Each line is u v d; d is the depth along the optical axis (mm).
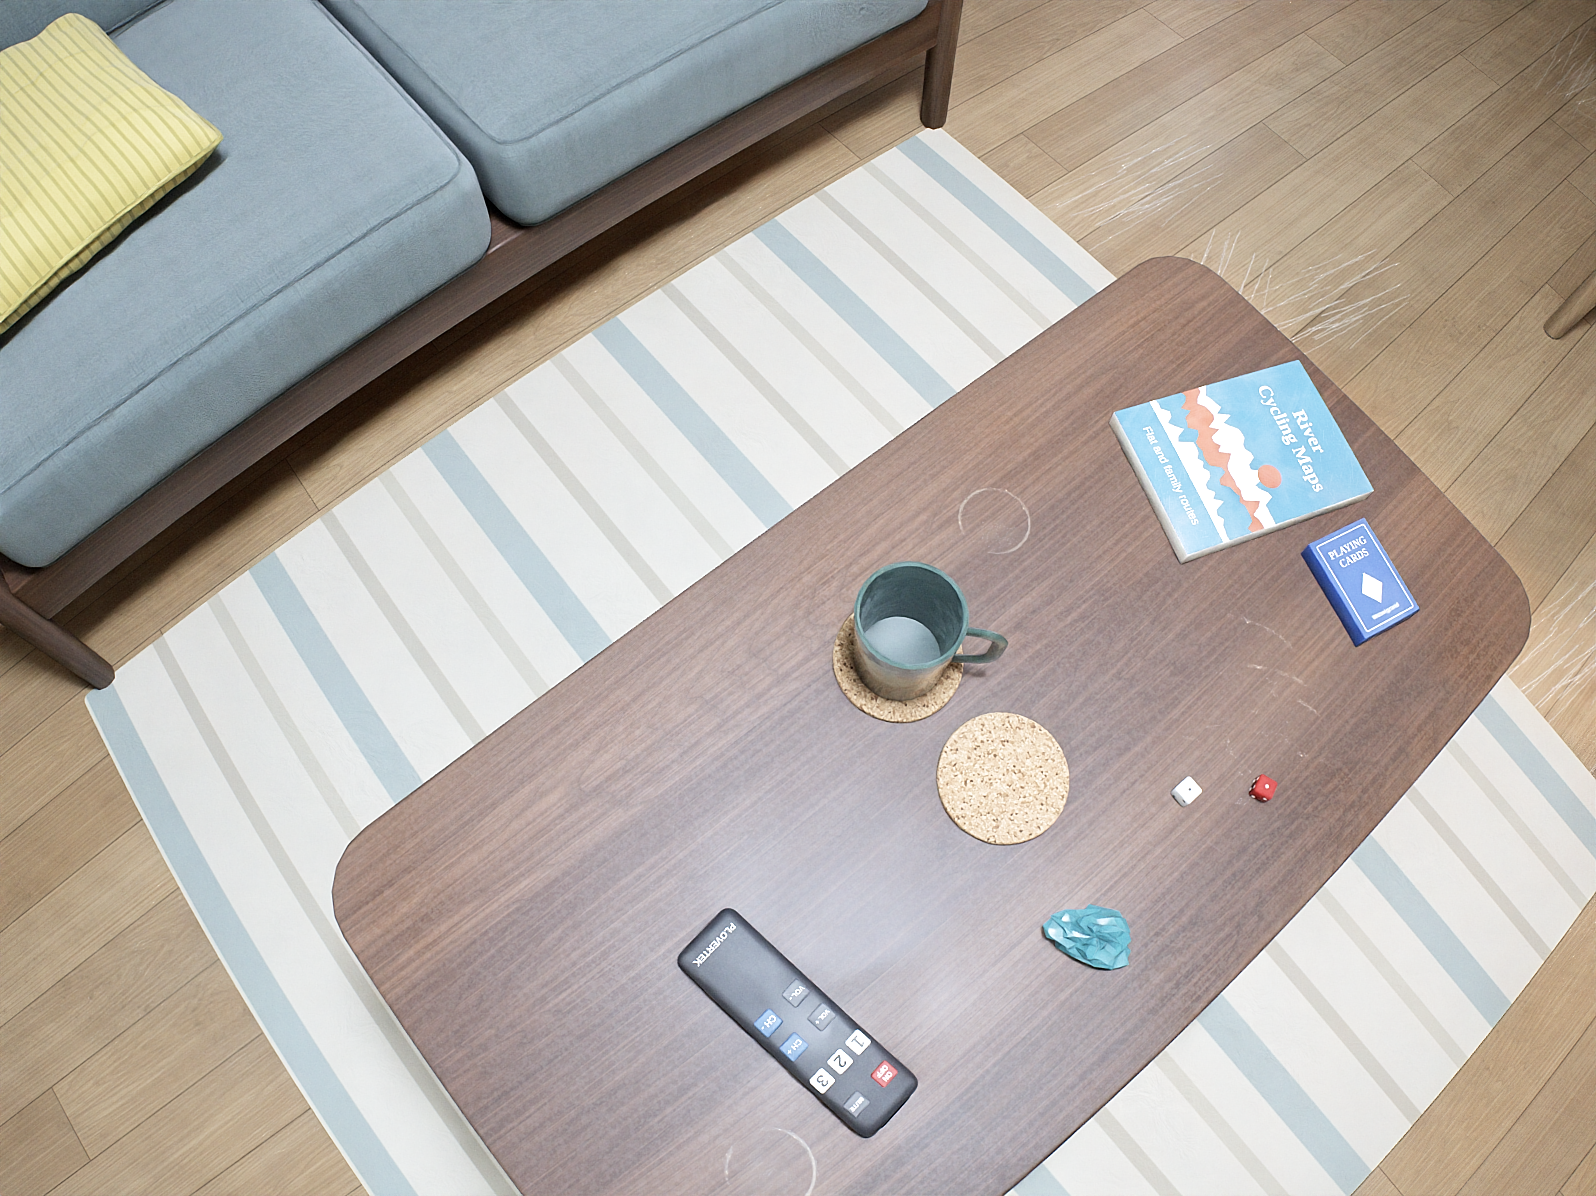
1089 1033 769
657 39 1145
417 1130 1119
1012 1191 1091
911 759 846
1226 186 1586
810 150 1605
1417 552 905
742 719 859
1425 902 1189
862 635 780
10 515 981
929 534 913
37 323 1015
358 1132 1116
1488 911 1182
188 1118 1120
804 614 889
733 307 1492
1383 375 1461
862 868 816
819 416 1428
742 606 892
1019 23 1719
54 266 976
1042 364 973
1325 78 1689
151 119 984
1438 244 1556
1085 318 992
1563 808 1224
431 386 1460
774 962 773
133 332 1010
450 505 1389
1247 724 851
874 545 910
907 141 1605
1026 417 953
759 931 800
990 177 1578
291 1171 1103
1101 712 857
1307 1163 1088
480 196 1142
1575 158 1643
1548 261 1551
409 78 1173
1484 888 1192
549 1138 747
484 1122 750
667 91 1169
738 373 1453
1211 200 1575
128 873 1223
